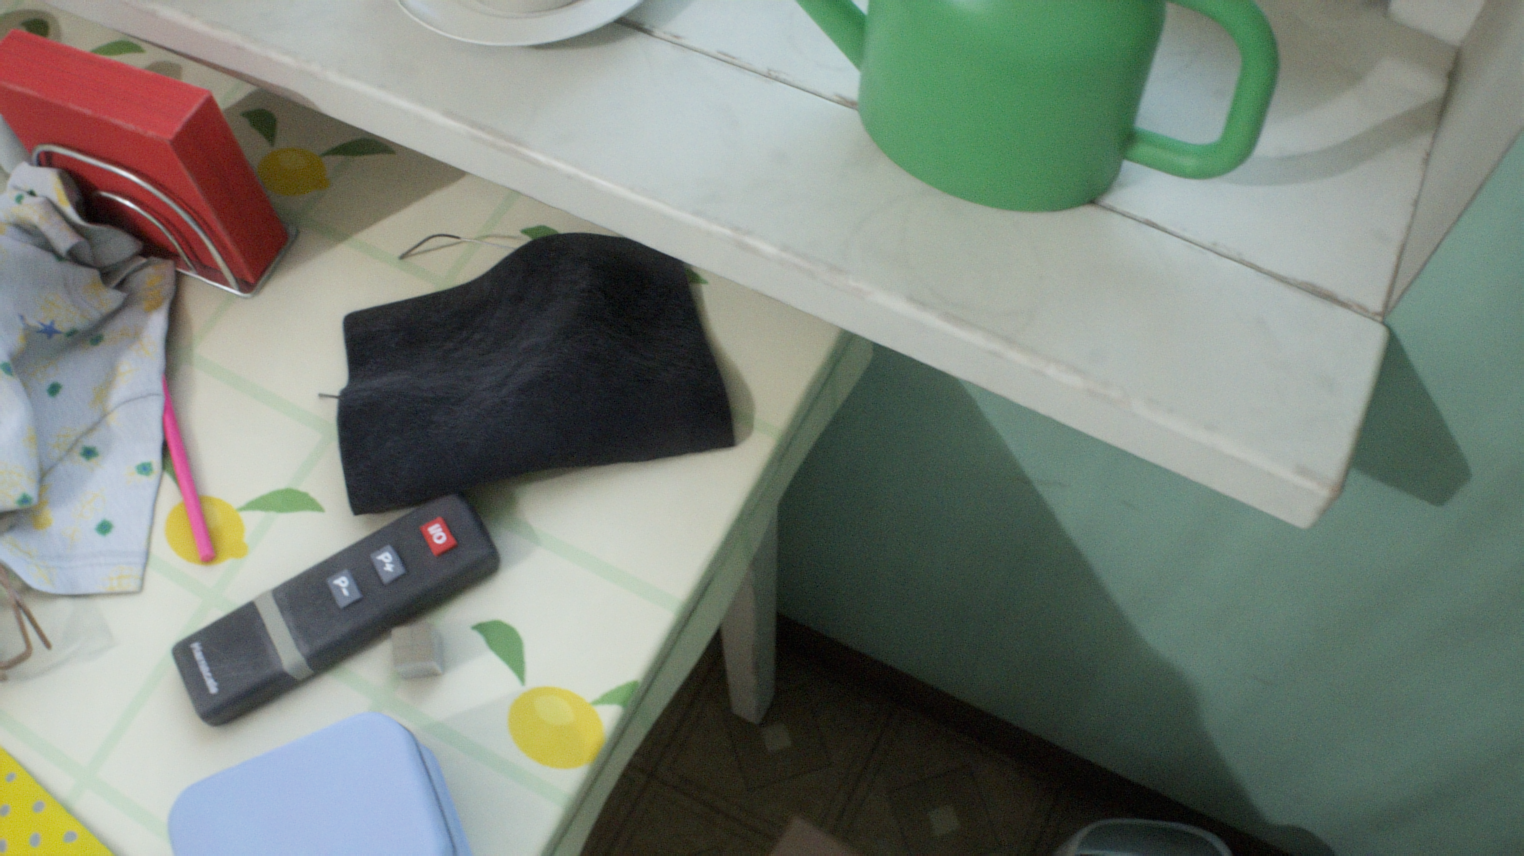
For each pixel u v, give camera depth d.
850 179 0.568
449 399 0.624
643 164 0.573
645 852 1.270
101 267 0.684
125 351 0.653
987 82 0.494
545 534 0.618
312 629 0.573
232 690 0.559
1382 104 0.594
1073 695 1.082
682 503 0.625
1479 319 0.505
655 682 0.608
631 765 1.313
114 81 0.594
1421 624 0.720
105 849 0.538
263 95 0.758
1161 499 0.749
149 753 0.565
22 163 0.666
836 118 0.586
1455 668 0.741
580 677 0.584
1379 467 0.620
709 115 0.587
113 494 0.624
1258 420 0.509
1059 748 1.215
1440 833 0.953
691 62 0.603
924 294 0.539
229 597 0.602
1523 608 0.655
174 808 0.498
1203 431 0.508
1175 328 0.531
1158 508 0.760
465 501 0.606
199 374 0.662
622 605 0.600
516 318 0.660
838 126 0.583
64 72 0.599
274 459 0.638
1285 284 0.542
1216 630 0.854
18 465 0.598
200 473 0.634
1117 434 0.536
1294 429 0.507
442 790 0.548
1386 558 0.683
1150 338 0.528
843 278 0.544
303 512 0.623
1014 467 0.804
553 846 0.561
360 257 0.698
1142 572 0.837
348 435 0.611
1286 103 0.593
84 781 0.558
